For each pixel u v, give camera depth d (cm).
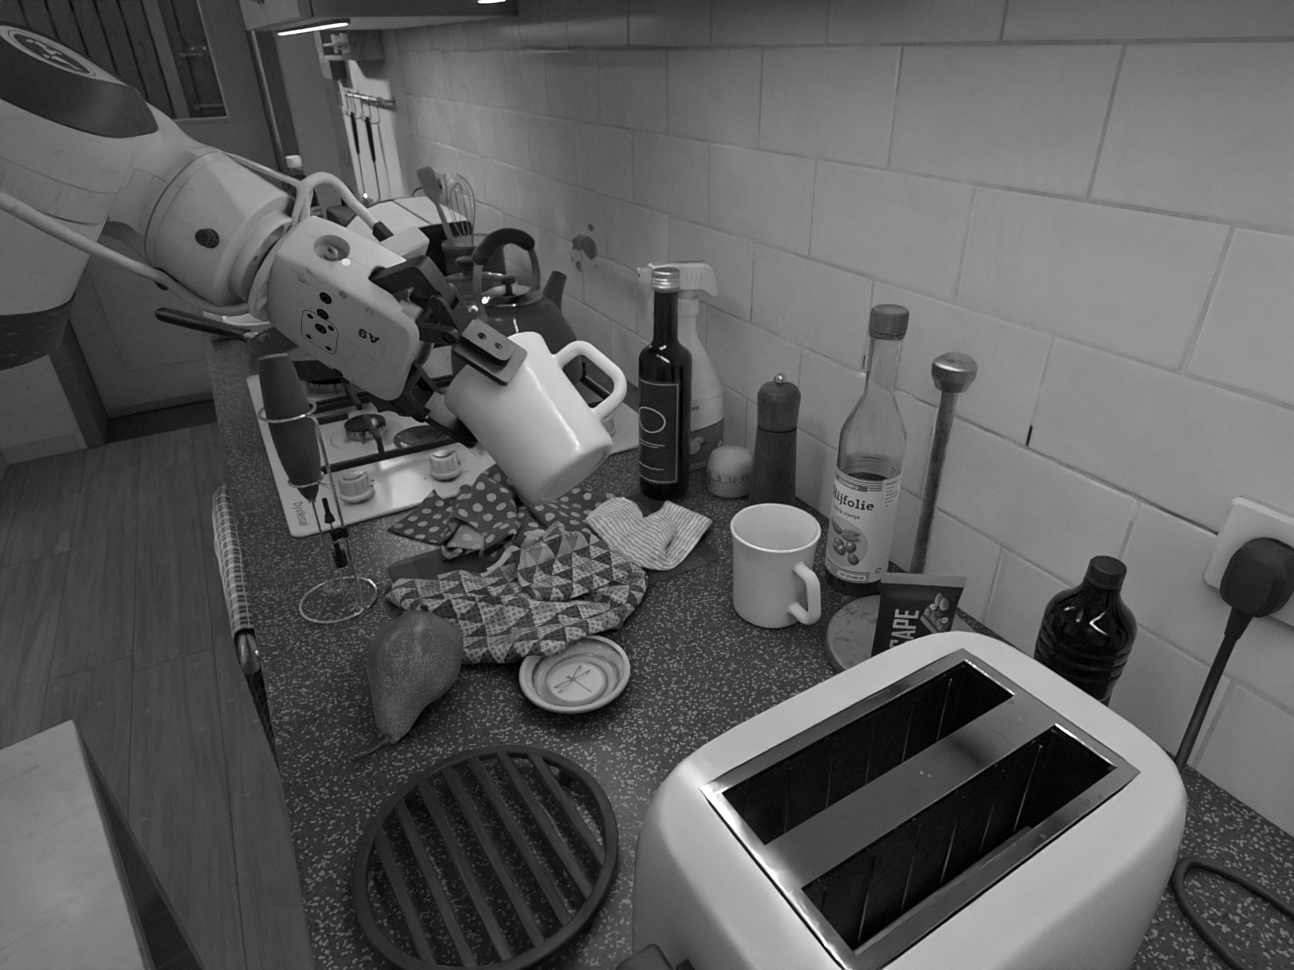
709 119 93.3
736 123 89.0
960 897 31.7
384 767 62.0
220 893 150.2
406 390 55.9
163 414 350.5
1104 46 52.6
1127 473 58.9
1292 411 48.5
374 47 213.3
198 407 356.7
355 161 292.3
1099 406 59.4
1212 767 59.0
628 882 53.0
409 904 50.2
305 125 311.1
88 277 321.1
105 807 70.0
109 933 55.0
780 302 90.4
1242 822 56.0
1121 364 57.1
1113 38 52.0
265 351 128.2
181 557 250.7
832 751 40.3
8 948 54.3
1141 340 55.4
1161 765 37.3
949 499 75.3
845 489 74.3
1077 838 34.0
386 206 183.8
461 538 87.4
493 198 168.0
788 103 80.7
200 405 358.6
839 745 40.4
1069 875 32.6
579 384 129.3
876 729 41.8
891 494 73.7
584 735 64.4
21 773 67.5
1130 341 56.1
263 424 118.1
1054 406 62.8
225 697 195.8
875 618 74.5
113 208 45.3
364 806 58.8
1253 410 50.3
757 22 81.6
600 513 92.0
